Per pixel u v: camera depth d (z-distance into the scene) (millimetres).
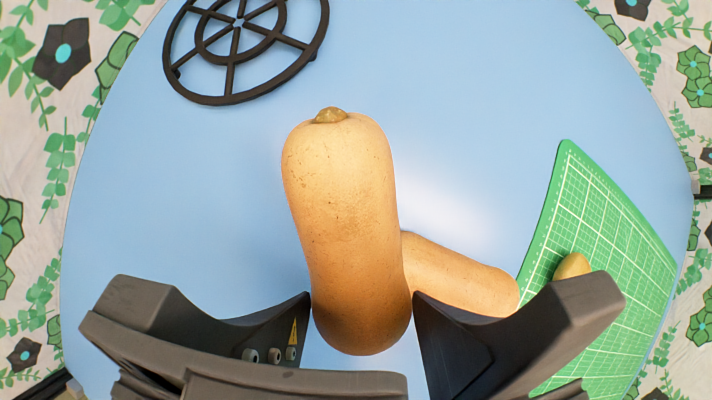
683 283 243
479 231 232
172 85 201
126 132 215
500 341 51
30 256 143
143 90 217
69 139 180
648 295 248
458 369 71
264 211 223
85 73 164
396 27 230
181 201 219
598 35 248
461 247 230
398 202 228
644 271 247
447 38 233
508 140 234
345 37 228
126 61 215
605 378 242
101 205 212
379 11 230
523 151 235
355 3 229
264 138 223
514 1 239
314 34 226
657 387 177
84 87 172
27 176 126
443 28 233
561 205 235
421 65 231
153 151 217
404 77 230
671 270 256
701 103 145
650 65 213
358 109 227
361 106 228
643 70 236
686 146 238
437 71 231
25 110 99
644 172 250
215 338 50
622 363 245
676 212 259
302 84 225
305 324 130
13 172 103
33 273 148
